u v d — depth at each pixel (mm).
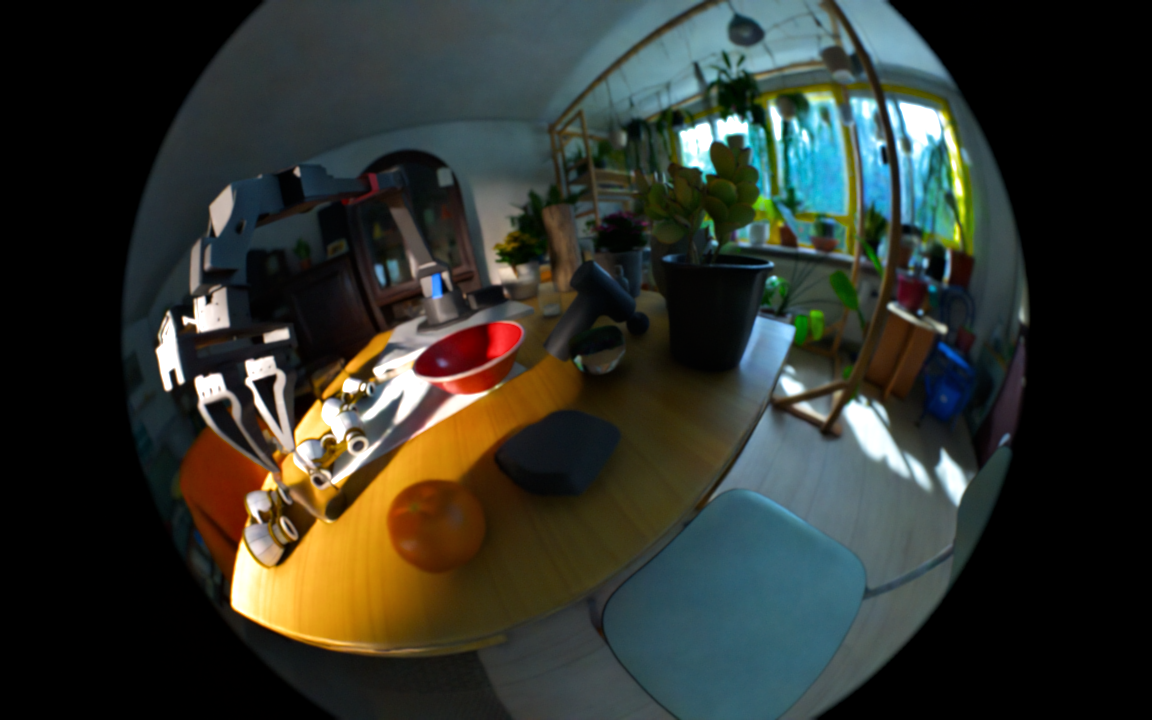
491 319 490
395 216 336
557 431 146
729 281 165
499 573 76
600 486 130
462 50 561
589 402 216
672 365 251
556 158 1861
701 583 161
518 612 55
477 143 1527
